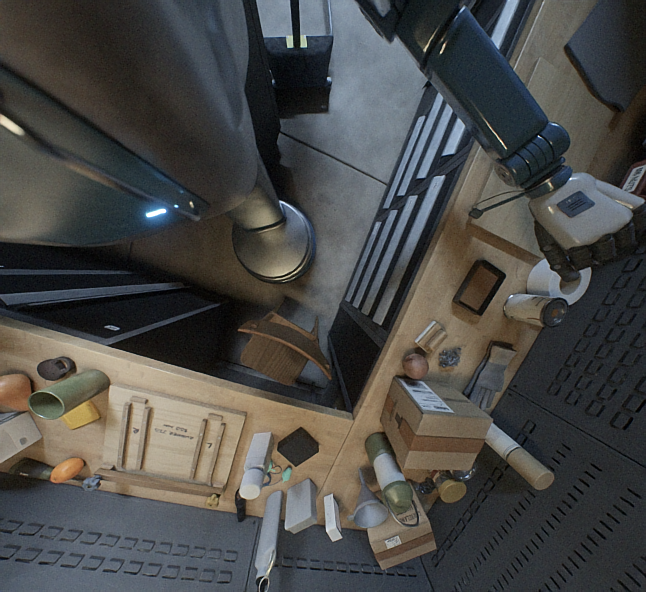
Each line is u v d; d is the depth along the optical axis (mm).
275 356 1006
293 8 837
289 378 1042
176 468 505
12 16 52
